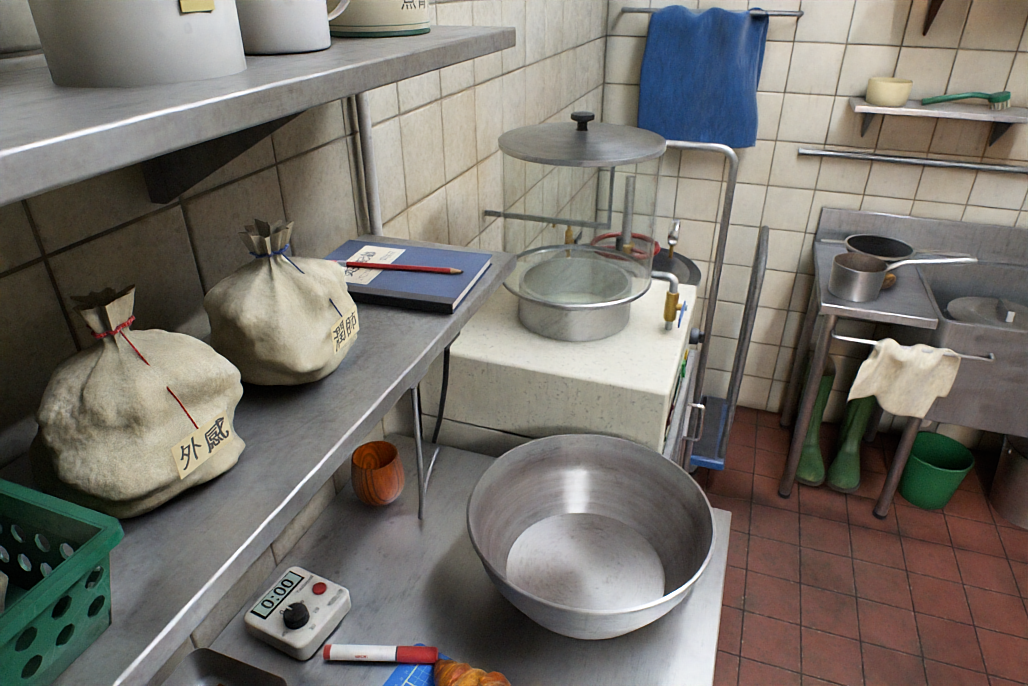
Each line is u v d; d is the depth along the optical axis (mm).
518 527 955
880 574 1939
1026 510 2055
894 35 1928
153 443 454
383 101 977
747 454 2425
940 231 2115
